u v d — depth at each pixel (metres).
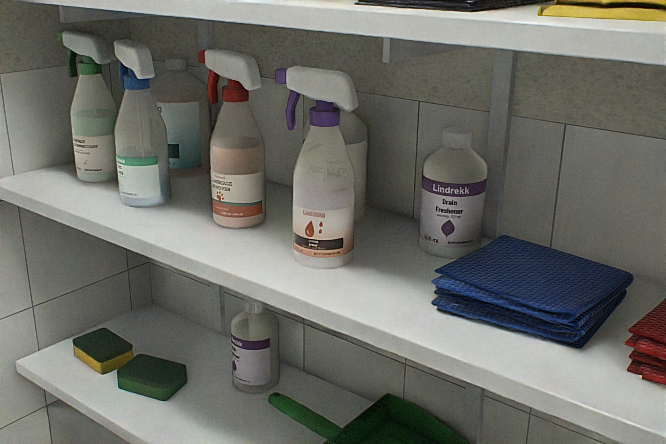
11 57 1.151
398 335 0.716
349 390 1.210
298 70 0.809
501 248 0.839
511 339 0.711
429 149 0.992
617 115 0.827
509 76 0.881
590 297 0.717
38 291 1.282
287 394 1.181
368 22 0.641
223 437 1.077
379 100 1.021
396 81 0.995
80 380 1.211
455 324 0.737
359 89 1.037
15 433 1.310
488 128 0.916
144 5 0.816
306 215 0.837
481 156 0.946
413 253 0.906
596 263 0.802
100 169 1.148
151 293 1.489
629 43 0.513
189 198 1.090
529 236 0.934
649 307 0.778
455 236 0.877
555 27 0.542
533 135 0.895
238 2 0.728
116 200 1.077
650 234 0.839
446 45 0.761
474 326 0.734
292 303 0.796
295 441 1.070
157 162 1.033
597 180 0.861
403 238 0.952
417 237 0.956
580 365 0.668
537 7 0.687
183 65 1.152
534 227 0.927
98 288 1.382
